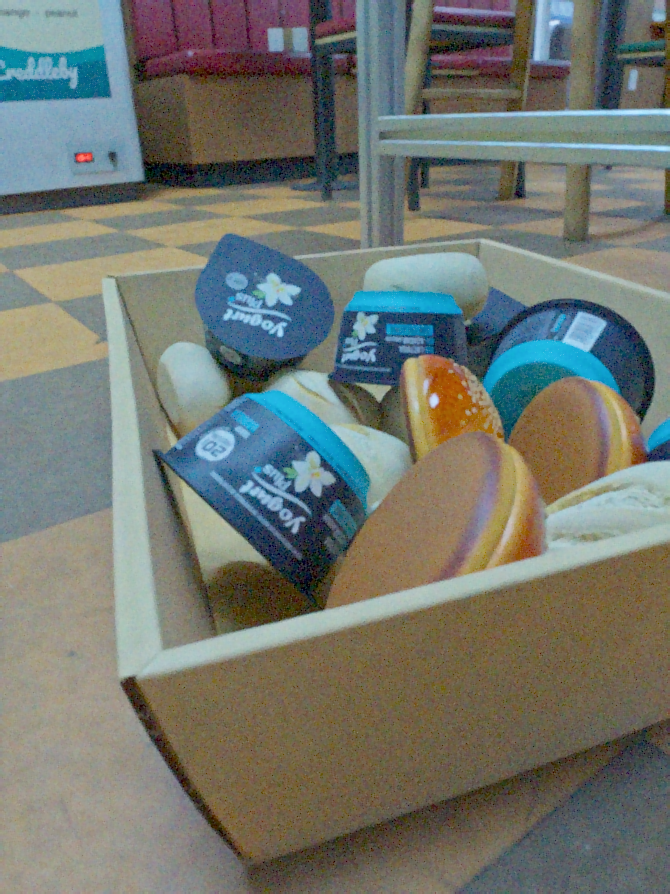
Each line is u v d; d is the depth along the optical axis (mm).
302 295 503
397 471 366
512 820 225
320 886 208
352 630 155
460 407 329
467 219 1498
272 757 177
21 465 479
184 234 1448
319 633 152
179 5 2488
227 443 277
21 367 678
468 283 478
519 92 1642
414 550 210
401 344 418
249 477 268
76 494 439
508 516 195
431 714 191
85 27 1882
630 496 234
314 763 186
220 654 146
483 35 1628
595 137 532
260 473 269
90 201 2098
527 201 1777
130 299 524
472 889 205
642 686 232
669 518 222
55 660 302
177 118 2360
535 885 205
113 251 1289
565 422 321
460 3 3217
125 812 233
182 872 213
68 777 246
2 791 241
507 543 191
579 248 1152
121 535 189
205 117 2319
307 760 184
